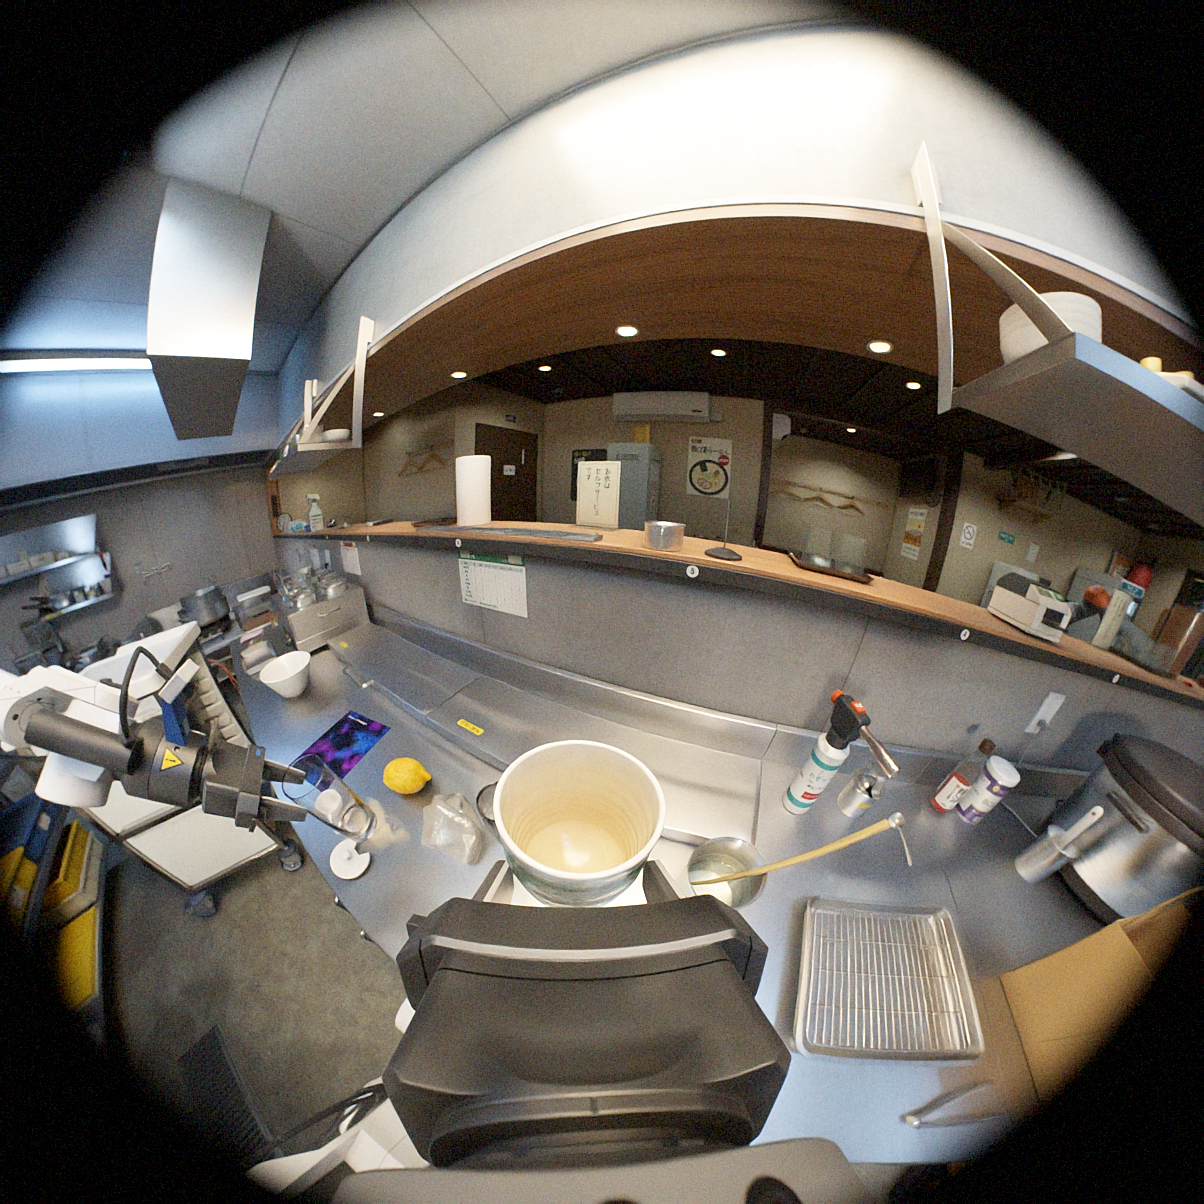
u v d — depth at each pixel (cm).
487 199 33.2
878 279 24.1
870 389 128.6
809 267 29.4
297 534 150.9
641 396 239.8
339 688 73.8
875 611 41.4
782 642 52.9
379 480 272.8
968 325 20.6
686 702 66.5
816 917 25.8
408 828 40.7
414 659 85.9
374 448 261.1
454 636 90.8
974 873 19.8
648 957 5.0
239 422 105.9
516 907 7.0
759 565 52.1
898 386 108.0
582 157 22.5
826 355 111.9
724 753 63.7
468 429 220.8
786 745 56.7
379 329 63.7
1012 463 93.9
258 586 194.5
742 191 19.5
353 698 71.0
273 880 54.7
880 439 213.5
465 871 35.8
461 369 101.0
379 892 28.1
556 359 179.7
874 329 39.5
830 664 49.6
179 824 29.8
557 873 8.6
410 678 76.6
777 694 56.6
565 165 24.4
